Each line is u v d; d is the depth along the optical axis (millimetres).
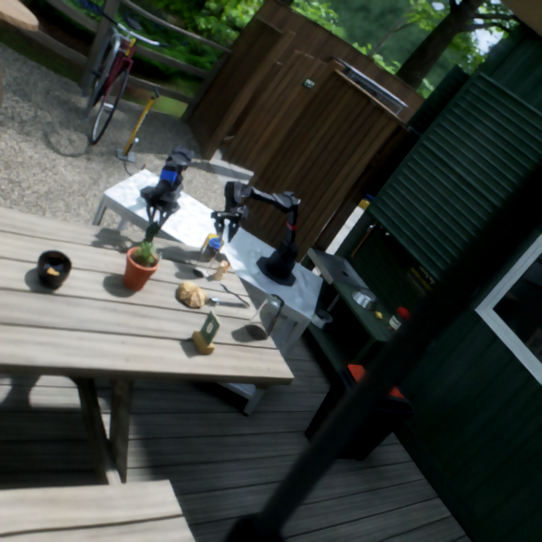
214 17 11090
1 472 1137
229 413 2300
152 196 1414
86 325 1066
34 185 2125
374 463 2832
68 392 1616
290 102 4506
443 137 2861
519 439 2778
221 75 4482
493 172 2752
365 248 3399
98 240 1312
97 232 1331
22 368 817
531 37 2811
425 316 479
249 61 4178
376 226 3178
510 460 2815
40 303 957
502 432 2846
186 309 1447
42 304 962
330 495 2390
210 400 2265
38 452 1320
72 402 1606
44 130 2548
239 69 4270
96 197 2597
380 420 2554
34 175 2177
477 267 456
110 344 1100
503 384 2839
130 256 1266
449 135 2849
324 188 3362
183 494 1786
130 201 1735
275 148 3665
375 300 3164
